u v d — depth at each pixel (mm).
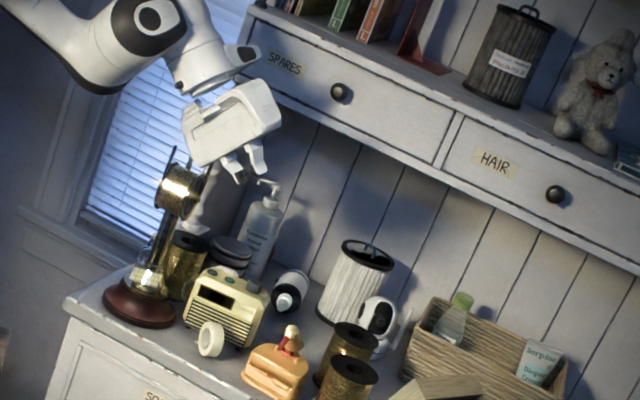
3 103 2455
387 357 1960
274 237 1992
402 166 2031
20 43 2398
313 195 2111
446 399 1626
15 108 2447
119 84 1483
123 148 2394
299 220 2135
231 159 1528
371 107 1723
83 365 1751
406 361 1876
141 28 1380
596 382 2006
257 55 1509
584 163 1618
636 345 1961
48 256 2501
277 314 1947
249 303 1720
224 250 1912
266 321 1902
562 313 1995
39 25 1433
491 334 2005
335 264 1994
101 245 2437
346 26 1858
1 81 2442
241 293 1724
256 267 2005
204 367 1665
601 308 1967
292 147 2100
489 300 2039
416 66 1812
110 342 1720
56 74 2386
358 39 1830
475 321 2009
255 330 1742
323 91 1744
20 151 2473
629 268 1643
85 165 2420
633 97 1852
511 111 1763
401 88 1697
